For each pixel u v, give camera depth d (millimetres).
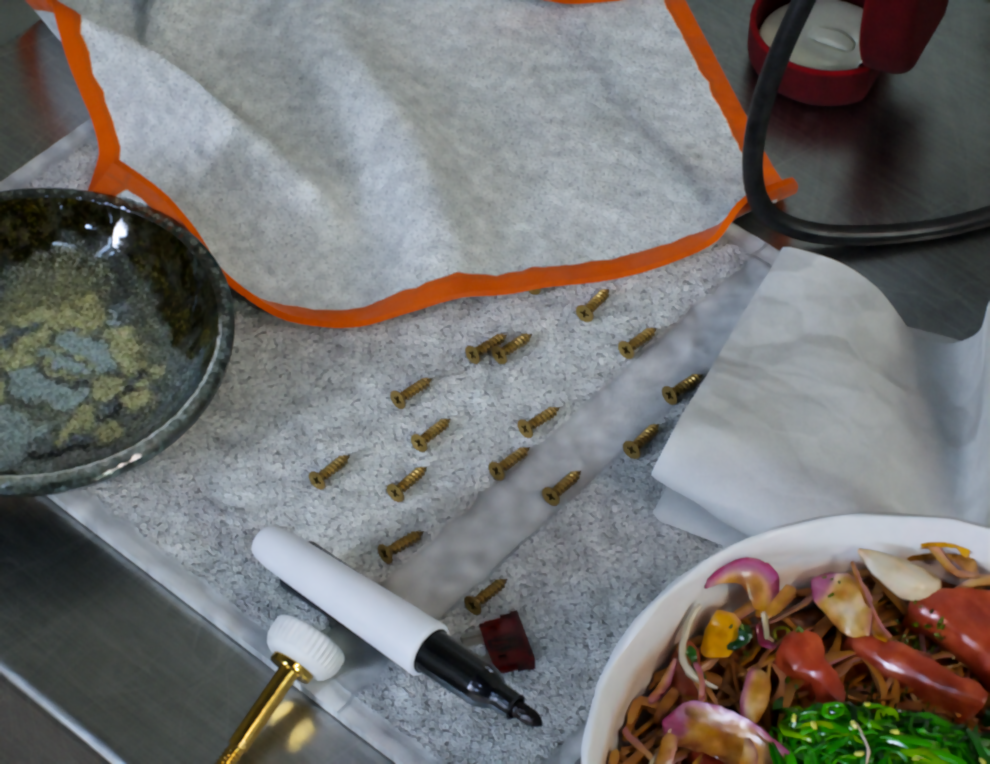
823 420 819
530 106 942
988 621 715
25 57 969
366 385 860
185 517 825
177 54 959
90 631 802
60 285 874
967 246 907
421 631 741
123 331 860
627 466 838
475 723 775
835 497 802
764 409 817
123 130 924
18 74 963
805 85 940
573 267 887
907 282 896
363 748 775
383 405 855
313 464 839
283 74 951
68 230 879
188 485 833
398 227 892
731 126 942
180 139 914
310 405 855
